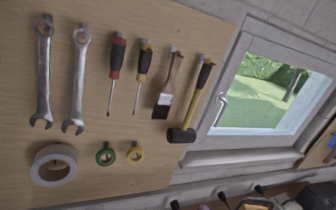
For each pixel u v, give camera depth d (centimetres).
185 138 64.0
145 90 57.5
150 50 43.7
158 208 103.1
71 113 46.9
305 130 131.2
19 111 47.3
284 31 78.4
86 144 59.8
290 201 130.9
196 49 56.6
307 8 68.7
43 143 54.2
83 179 67.1
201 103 69.0
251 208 101.3
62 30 41.8
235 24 61.2
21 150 52.9
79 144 58.9
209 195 107.9
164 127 68.4
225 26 56.2
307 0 66.9
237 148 112.2
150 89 58.0
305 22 71.9
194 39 54.7
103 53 47.5
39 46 37.9
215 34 56.4
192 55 57.2
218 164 94.7
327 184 145.5
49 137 54.0
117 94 54.8
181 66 57.8
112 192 76.6
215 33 56.2
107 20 44.0
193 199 112.5
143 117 62.6
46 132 52.8
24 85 44.7
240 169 114.7
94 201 76.6
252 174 123.1
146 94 58.4
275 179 132.3
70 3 39.9
